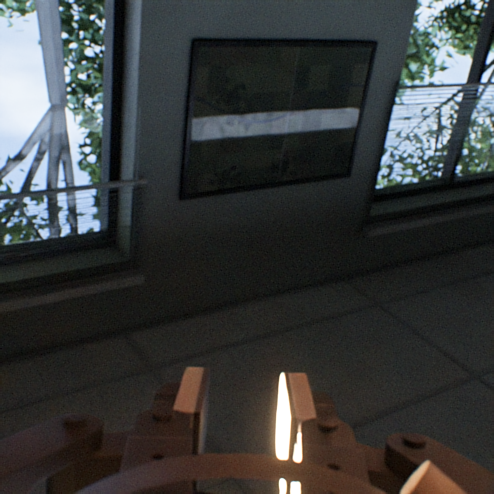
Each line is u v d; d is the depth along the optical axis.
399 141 3.122
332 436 0.144
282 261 3.138
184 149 2.539
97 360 2.599
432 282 3.530
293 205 3.014
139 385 2.499
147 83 2.344
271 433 2.358
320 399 0.180
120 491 0.073
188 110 2.467
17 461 0.124
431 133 3.269
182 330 2.851
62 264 2.540
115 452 0.141
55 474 0.138
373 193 3.285
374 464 0.143
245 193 2.823
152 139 2.456
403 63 3.001
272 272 3.133
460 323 3.191
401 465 0.137
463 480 0.127
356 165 3.127
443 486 0.073
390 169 3.207
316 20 2.628
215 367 2.653
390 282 3.471
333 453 0.124
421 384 2.723
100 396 2.418
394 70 2.989
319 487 0.072
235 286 3.038
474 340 3.072
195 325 2.896
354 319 3.105
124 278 2.591
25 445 0.130
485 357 2.958
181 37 2.338
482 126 3.473
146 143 2.449
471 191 3.854
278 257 3.111
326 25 2.667
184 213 2.690
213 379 2.585
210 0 2.337
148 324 2.847
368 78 2.898
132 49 2.310
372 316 3.149
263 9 2.472
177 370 2.606
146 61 2.305
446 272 3.655
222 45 2.423
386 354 2.883
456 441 2.442
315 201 3.082
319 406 0.175
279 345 2.843
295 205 3.021
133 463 0.115
